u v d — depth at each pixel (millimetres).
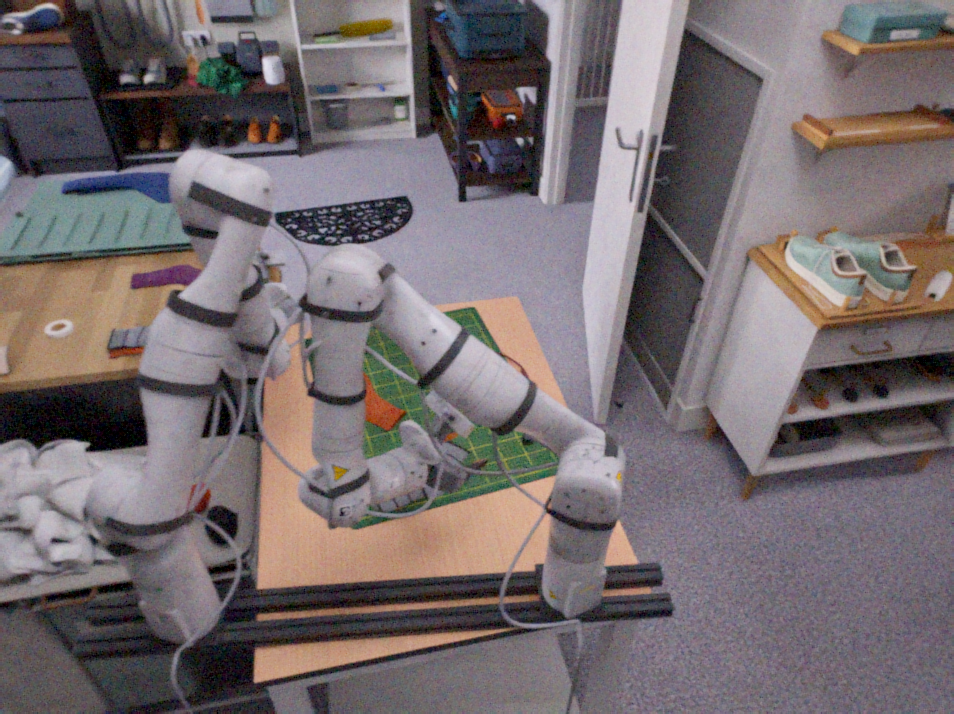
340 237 3543
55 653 1456
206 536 1368
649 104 1815
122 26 4034
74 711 1612
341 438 901
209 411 1595
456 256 3436
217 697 1777
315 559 1211
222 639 1066
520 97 4152
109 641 1068
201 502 1390
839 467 2407
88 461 1479
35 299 1625
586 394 2672
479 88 3499
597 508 915
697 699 1791
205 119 4378
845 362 1897
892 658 1887
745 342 2124
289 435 1438
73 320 1566
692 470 2384
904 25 1549
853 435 2291
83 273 1712
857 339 1845
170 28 4035
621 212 2178
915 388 2138
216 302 836
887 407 2087
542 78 3516
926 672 1860
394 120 4606
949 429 2270
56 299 1627
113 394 1510
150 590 958
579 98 4894
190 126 4433
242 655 1608
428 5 4280
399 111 4549
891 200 2036
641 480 2346
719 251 2074
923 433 2260
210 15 4019
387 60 4420
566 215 3780
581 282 3274
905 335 1874
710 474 2372
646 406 2626
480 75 3458
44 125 3839
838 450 2238
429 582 1146
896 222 2096
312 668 1064
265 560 1208
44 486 1372
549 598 1104
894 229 2112
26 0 3611
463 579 1150
